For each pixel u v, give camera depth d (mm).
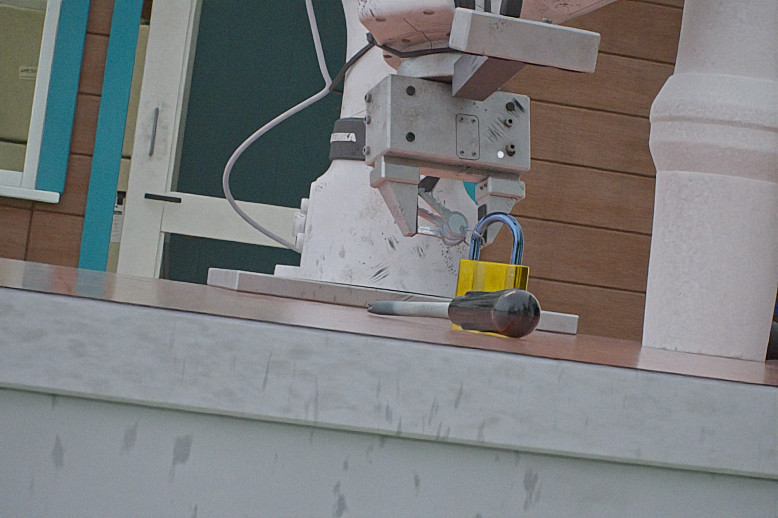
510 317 892
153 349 565
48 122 4782
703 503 605
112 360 563
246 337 570
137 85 6715
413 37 1275
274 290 1540
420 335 666
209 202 4882
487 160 1279
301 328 574
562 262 5049
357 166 1653
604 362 613
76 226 4814
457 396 581
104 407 573
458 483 591
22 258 4790
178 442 577
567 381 586
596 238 5065
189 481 577
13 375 559
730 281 1347
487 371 582
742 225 1347
